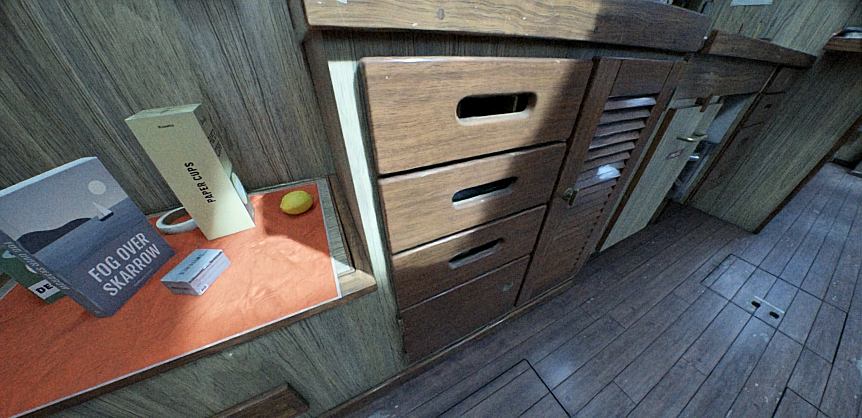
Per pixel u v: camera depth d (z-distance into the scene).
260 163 0.612
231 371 0.351
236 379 0.364
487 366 0.696
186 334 0.305
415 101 0.254
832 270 1.008
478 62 0.263
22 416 0.224
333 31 0.203
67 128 0.415
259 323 0.321
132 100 0.442
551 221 0.544
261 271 0.397
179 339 0.299
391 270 0.390
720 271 1.006
